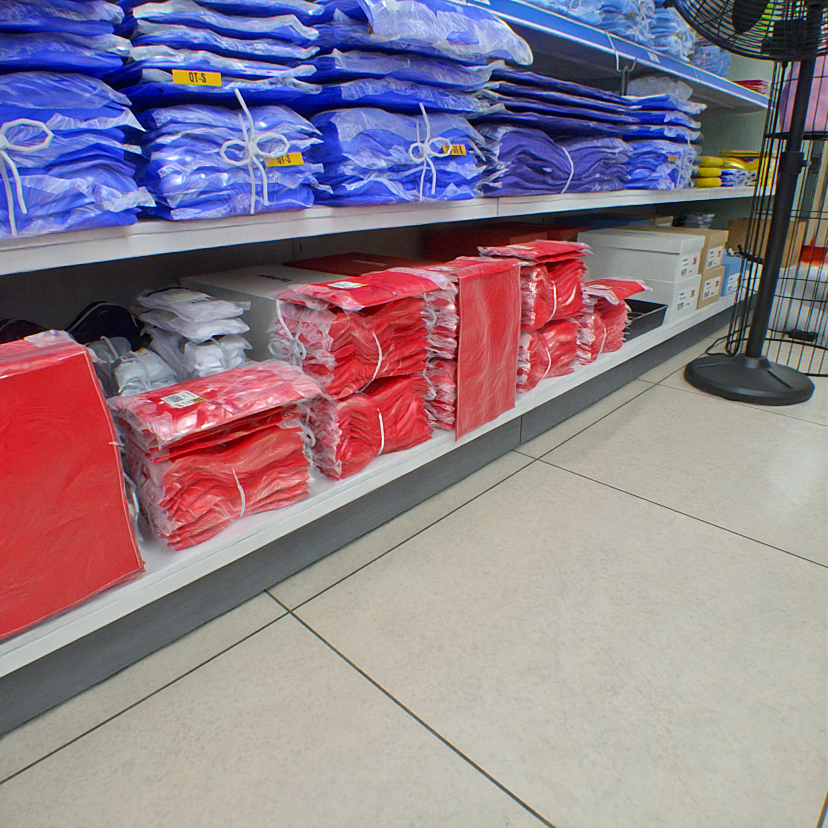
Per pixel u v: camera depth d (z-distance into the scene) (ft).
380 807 1.685
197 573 2.161
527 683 2.114
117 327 3.292
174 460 2.027
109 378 2.657
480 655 2.246
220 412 1.928
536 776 1.770
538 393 3.690
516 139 3.248
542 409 3.989
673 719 1.945
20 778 1.740
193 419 1.868
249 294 2.937
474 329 2.973
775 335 6.544
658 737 1.882
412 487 3.152
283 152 2.124
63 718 1.961
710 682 2.085
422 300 2.690
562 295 3.649
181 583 2.120
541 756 1.834
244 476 2.262
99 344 2.667
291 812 1.670
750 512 3.141
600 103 3.841
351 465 2.636
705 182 6.103
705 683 2.082
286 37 2.114
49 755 1.823
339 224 2.644
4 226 1.638
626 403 4.654
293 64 2.455
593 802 1.683
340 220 2.642
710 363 5.054
